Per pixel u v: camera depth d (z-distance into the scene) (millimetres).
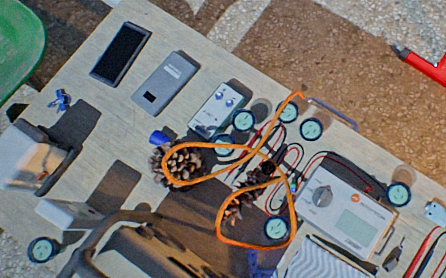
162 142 931
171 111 981
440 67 1815
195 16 1941
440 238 896
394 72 1853
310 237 893
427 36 1898
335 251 876
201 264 821
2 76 1385
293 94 917
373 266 882
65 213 774
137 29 1027
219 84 998
